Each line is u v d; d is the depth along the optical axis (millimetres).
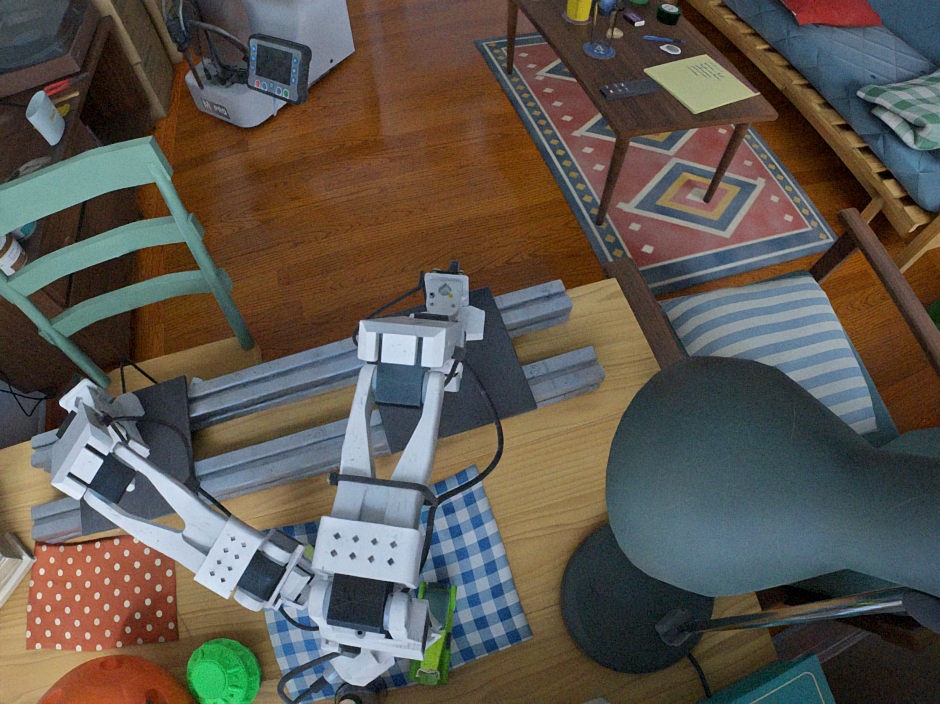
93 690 331
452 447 568
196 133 1906
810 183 1756
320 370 564
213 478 511
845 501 151
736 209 1675
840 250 1011
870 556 140
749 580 190
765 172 1765
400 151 1802
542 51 2088
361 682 294
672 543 204
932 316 1416
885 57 1479
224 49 1603
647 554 221
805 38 1523
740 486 183
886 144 1350
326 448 525
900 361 1413
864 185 1532
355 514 267
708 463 195
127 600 485
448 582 504
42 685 438
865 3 1503
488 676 462
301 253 1605
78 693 327
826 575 552
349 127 1871
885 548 133
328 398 594
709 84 1299
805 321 869
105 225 1325
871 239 912
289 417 584
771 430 185
